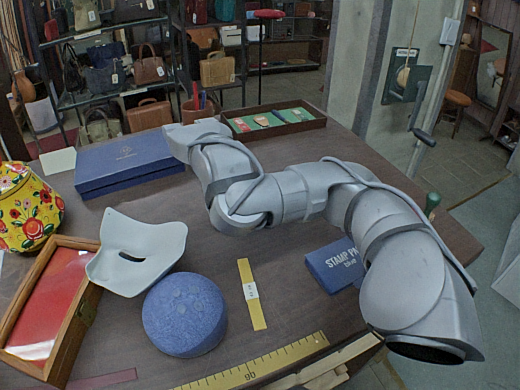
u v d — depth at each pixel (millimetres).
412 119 743
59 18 1442
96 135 1798
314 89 3490
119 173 509
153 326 267
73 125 2772
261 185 292
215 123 398
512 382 909
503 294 1284
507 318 1183
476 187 2064
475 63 2579
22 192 355
